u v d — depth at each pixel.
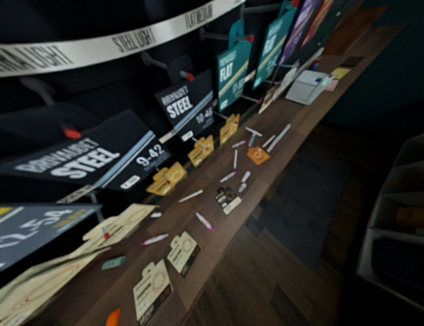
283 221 1.230
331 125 1.813
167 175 0.282
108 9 0.156
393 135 1.574
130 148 0.150
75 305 0.415
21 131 0.095
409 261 0.903
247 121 0.790
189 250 0.440
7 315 0.215
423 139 1.485
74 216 0.162
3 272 0.265
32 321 0.415
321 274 1.051
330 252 1.114
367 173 1.459
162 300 0.389
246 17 0.294
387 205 1.198
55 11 0.140
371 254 1.033
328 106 0.802
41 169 0.109
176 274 0.417
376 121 1.558
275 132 0.723
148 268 0.428
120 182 0.169
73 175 0.125
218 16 0.242
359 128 1.677
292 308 0.972
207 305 0.991
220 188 0.555
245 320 0.952
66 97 0.166
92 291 0.423
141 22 0.176
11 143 0.166
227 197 0.529
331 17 0.827
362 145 1.652
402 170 1.355
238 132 0.744
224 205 0.512
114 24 0.162
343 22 1.087
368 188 1.376
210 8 0.225
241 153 0.658
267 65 0.299
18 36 0.136
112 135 0.127
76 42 0.149
